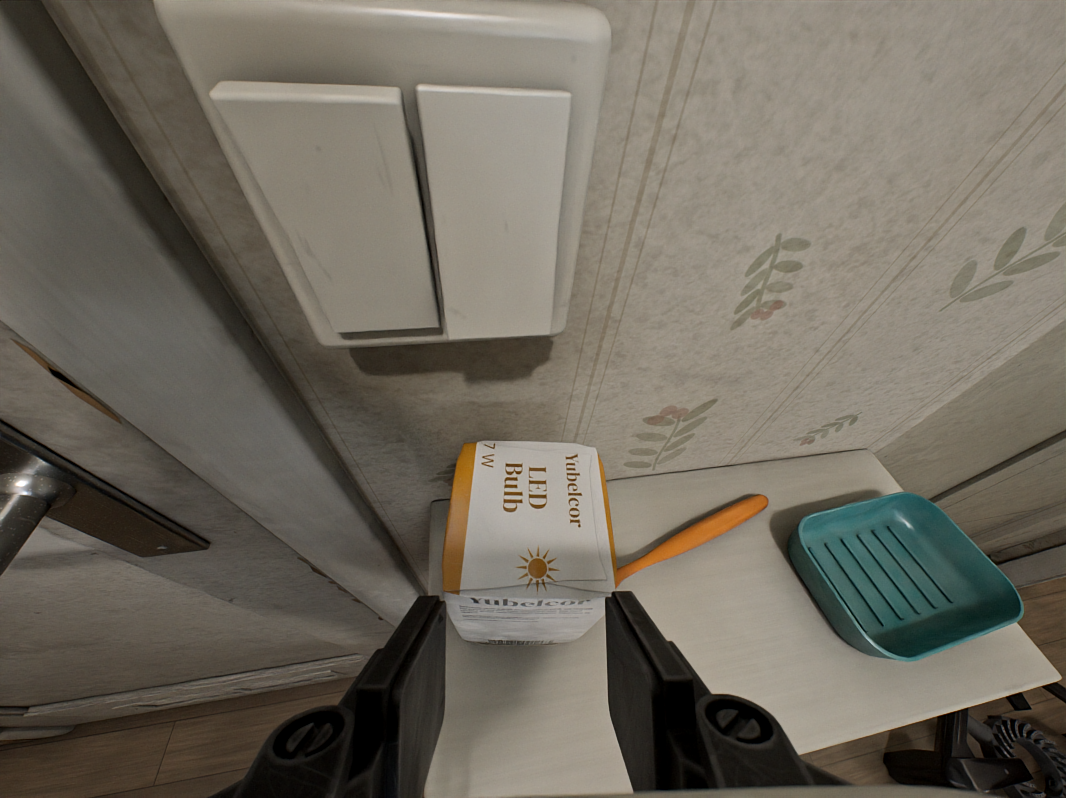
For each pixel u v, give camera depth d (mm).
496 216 88
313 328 110
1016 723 843
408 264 93
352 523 233
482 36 68
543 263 97
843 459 297
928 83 106
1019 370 311
